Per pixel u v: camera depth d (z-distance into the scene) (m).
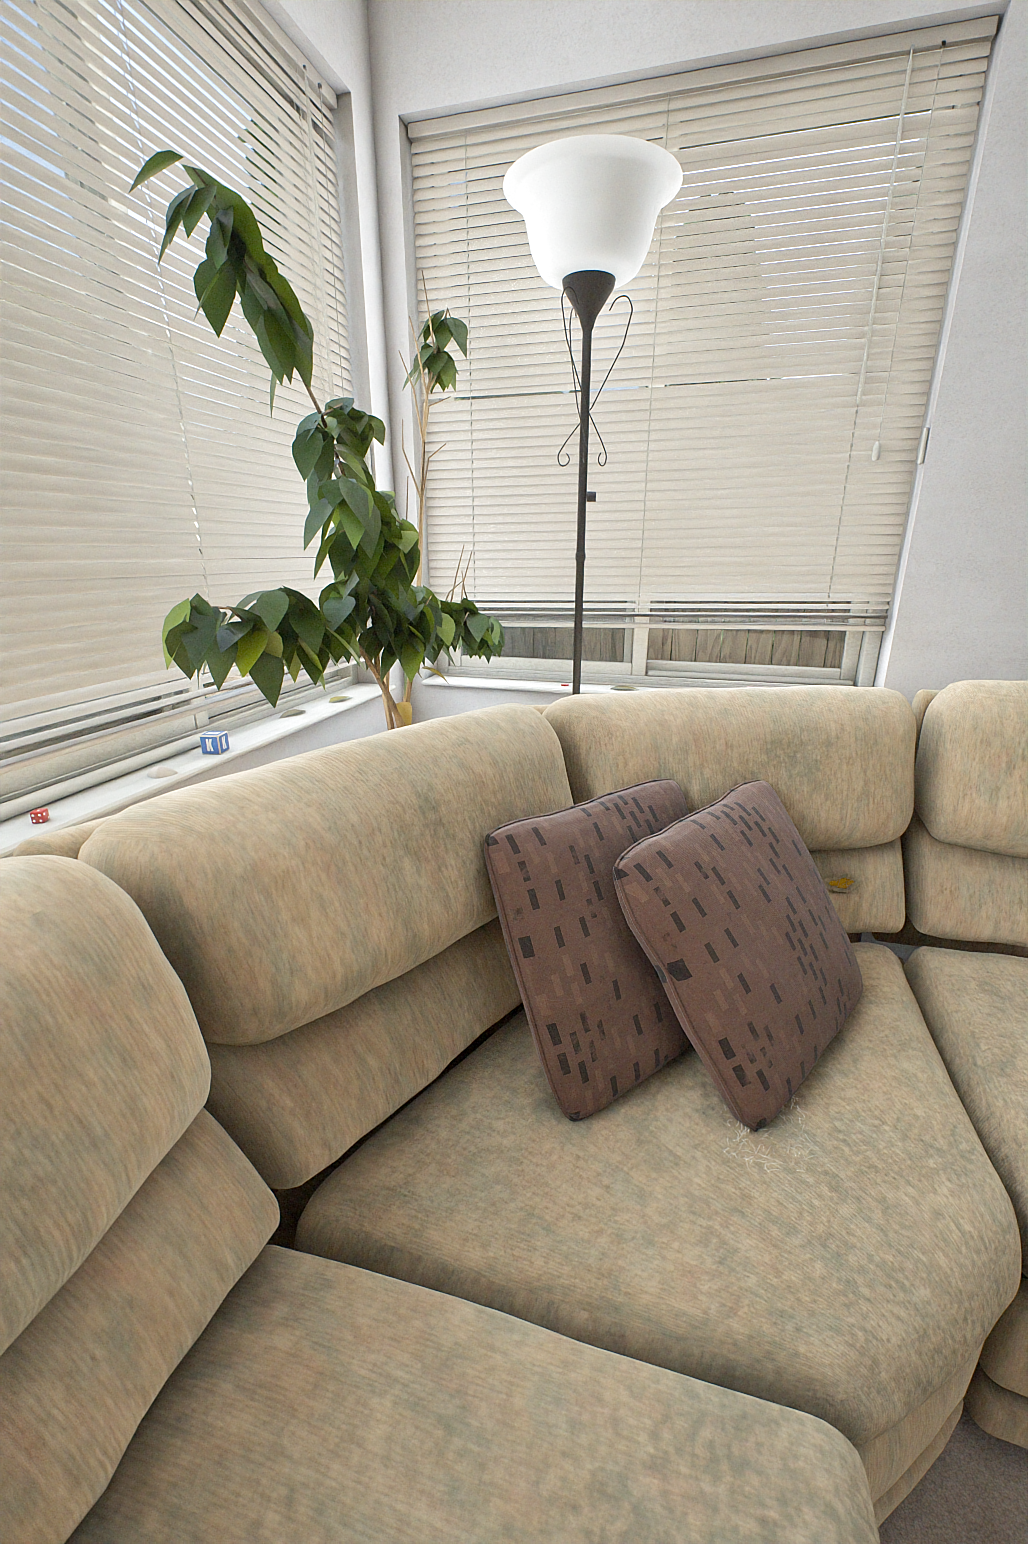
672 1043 0.964
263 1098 0.748
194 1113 0.611
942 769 1.247
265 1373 0.610
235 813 0.720
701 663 1.737
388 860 0.812
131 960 0.571
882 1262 0.715
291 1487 0.539
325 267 1.388
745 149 1.313
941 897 1.263
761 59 1.257
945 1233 0.741
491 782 0.977
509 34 1.327
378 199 1.486
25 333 0.820
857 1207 0.771
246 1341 0.637
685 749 1.164
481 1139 0.850
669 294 1.423
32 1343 0.503
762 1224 0.749
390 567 0.984
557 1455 0.563
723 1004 0.888
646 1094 0.937
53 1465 0.480
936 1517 0.840
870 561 1.476
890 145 1.256
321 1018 0.825
